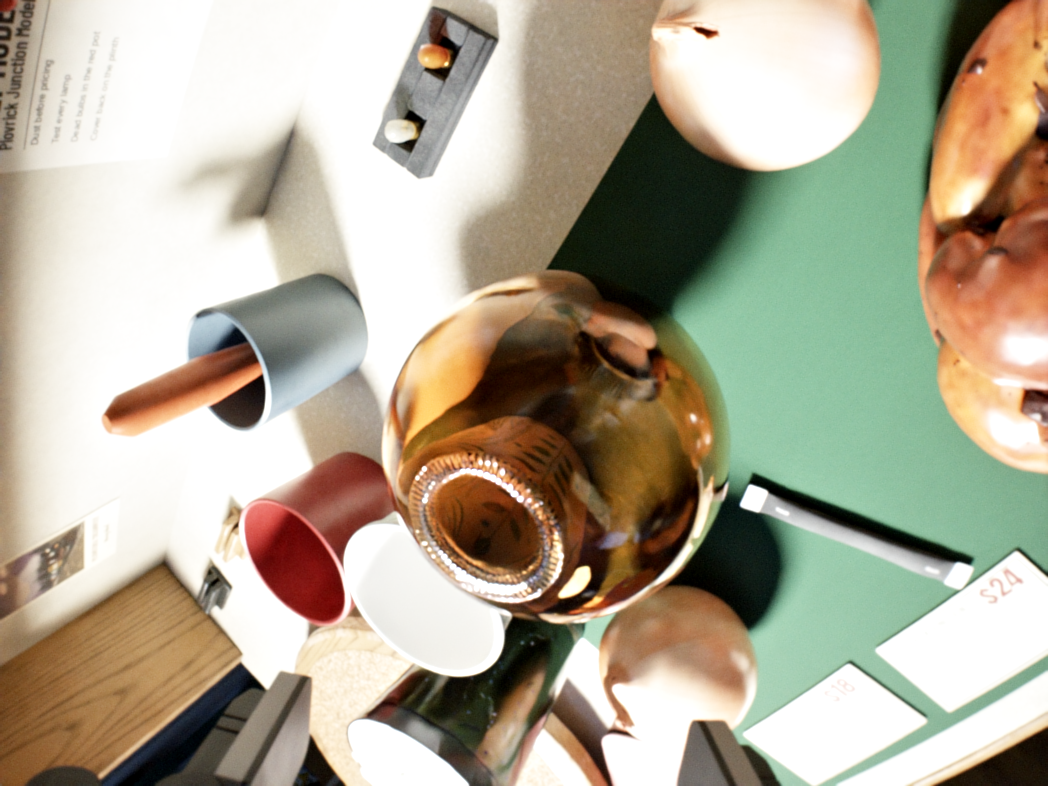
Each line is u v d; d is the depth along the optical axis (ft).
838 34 0.509
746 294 0.821
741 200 0.797
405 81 0.996
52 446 1.178
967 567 0.699
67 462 1.253
